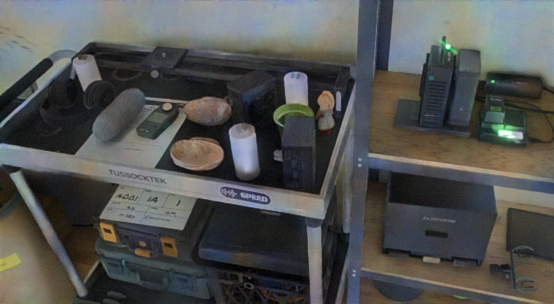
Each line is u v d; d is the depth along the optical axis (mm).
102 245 1674
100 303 1698
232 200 1101
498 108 1146
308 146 1017
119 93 1431
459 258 1424
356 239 1359
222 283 1521
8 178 1661
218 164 1139
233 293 1539
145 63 1402
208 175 1153
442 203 1304
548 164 1093
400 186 1359
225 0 1433
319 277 1233
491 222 1287
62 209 2146
